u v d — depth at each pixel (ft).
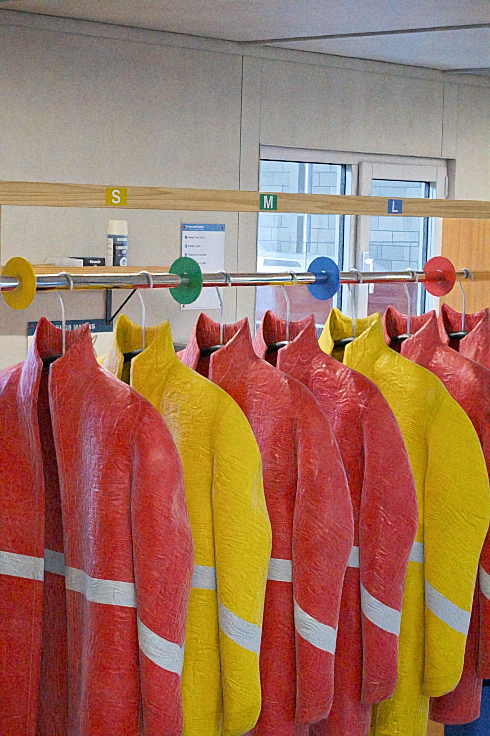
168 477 8.650
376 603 10.043
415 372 10.720
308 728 9.984
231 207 10.015
